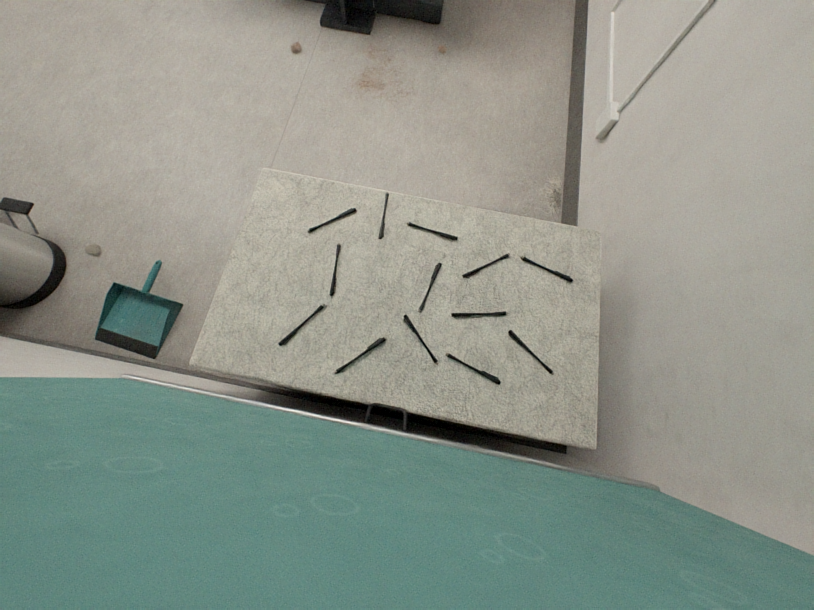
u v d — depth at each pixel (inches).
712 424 20.40
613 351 31.17
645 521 12.30
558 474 18.26
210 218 47.07
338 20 57.09
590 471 20.04
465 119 53.30
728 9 25.57
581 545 8.69
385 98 54.06
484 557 6.93
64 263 44.32
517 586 6.08
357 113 53.04
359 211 28.09
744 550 11.21
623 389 28.82
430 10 56.98
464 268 26.89
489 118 53.50
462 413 23.72
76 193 47.60
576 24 58.69
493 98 54.69
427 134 52.26
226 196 48.14
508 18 60.03
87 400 13.25
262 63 55.42
